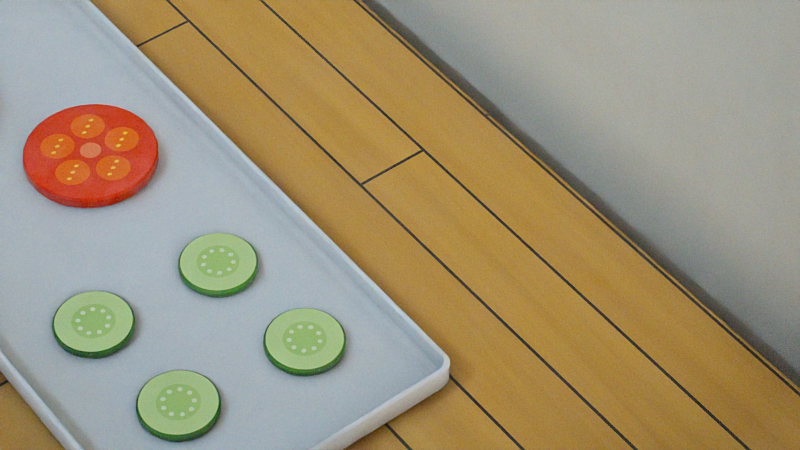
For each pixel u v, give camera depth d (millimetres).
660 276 1185
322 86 1280
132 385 1129
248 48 1300
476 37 1293
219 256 1180
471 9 1285
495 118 1315
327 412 1119
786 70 1079
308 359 1134
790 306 1158
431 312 1167
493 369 1142
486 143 1250
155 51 1298
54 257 1187
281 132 1254
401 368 1138
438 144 1249
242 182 1224
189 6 1324
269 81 1282
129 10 1322
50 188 1209
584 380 1137
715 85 1129
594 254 1195
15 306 1164
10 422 1117
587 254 1195
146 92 1271
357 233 1204
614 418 1122
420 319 1164
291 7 1324
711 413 1124
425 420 1120
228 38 1306
